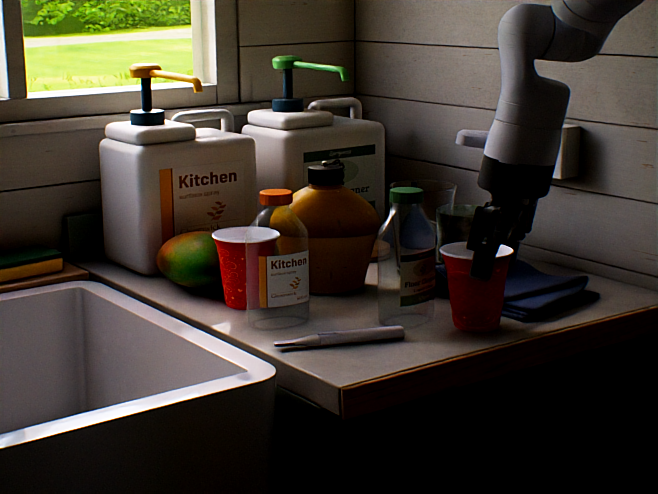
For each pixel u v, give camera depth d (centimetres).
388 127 176.2
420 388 112.1
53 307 142.0
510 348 118.7
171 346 124.8
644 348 134.7
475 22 157.5
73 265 150.7
